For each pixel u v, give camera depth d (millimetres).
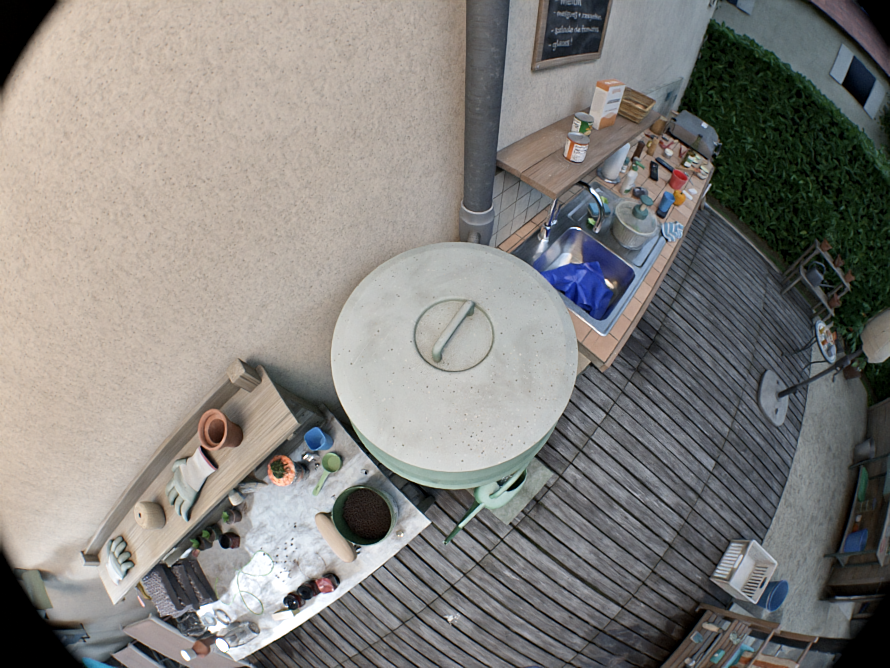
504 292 629
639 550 1390
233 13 195
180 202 328
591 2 580
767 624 473
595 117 939
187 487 473
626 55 972
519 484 1536
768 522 1282
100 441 341
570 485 1631
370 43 379
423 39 435
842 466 1283
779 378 1801
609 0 606
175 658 492
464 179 774
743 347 2006
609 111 917
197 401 572
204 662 600
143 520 382
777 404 1665
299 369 841
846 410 1564
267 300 601
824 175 1475
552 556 1438
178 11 134
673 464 1635
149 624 465
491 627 1219
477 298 614
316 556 768
